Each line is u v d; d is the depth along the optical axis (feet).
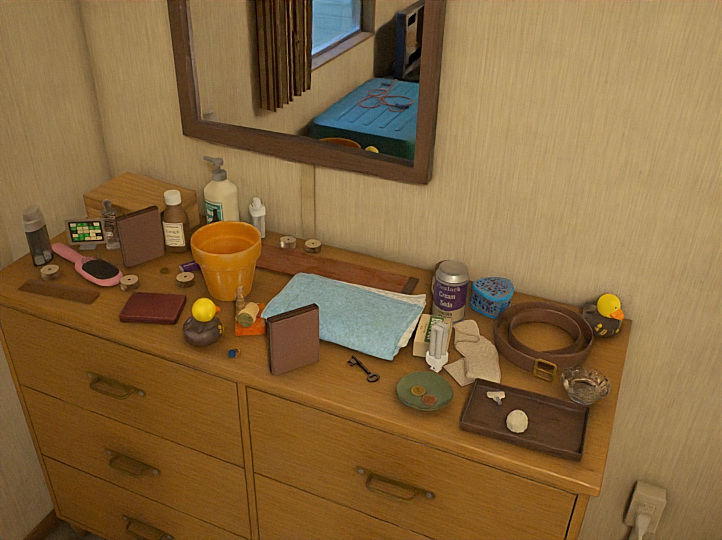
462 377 4.209
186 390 4.585
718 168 4.105
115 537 6.012
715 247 4.338
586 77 4.151
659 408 5.066
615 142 4.268
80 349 4.839
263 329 4.510
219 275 4.655
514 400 4.058
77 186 5.803
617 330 4.554
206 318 4.362
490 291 4.707
